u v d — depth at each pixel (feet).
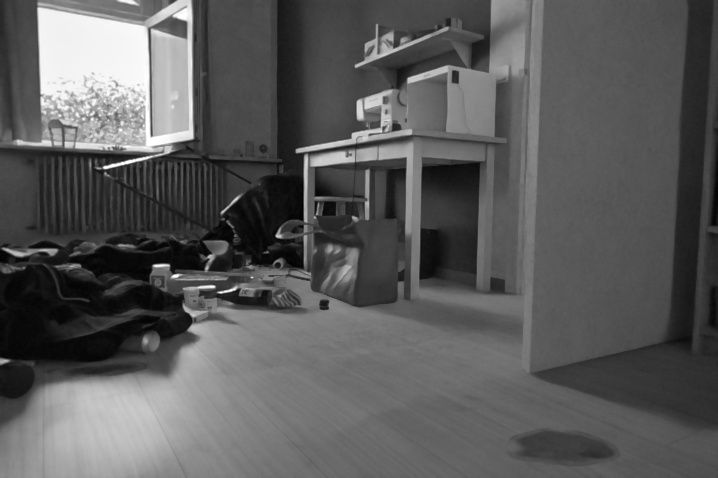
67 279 5.229
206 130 15.024
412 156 7.144
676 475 2.723
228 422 3.290
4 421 3.262
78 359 4.354
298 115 14.485
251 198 12.261
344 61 12.210
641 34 4.644
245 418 3.353
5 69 12.399
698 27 5.102
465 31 8.120
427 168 9.681
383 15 10.775
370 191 10.809
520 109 7.703
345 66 12.177
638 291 4.906
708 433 3.224
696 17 5.072
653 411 3.551
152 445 2.975
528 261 4.257
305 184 10.096
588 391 3.909
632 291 4.856
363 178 11.631
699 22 5.105
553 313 4.308
